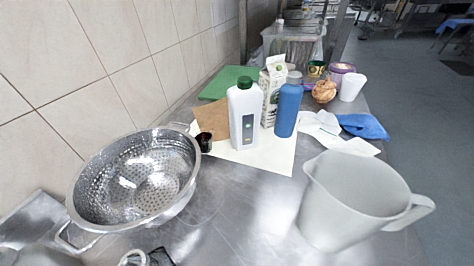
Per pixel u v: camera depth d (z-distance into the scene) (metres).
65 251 0.389
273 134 0.641
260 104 0.477
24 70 0.394
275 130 0.620
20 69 0.388
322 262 0.344
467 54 3.220
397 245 0.358
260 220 0.413
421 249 0.350
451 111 1.984
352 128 0.610
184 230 0.407
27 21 0.383
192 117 0.761
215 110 0.788
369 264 0.337
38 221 0.404
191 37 0.946
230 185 0.490
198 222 0.419
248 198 0.457
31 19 0.388
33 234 0.400
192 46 0.971
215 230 0.402
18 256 0.267
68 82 0.474
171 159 0.527
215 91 0.903
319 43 1.729
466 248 1.016
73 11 0.454
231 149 0.596
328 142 0.589
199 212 0.437
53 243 0.404
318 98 0.748
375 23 4.194
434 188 1.305
